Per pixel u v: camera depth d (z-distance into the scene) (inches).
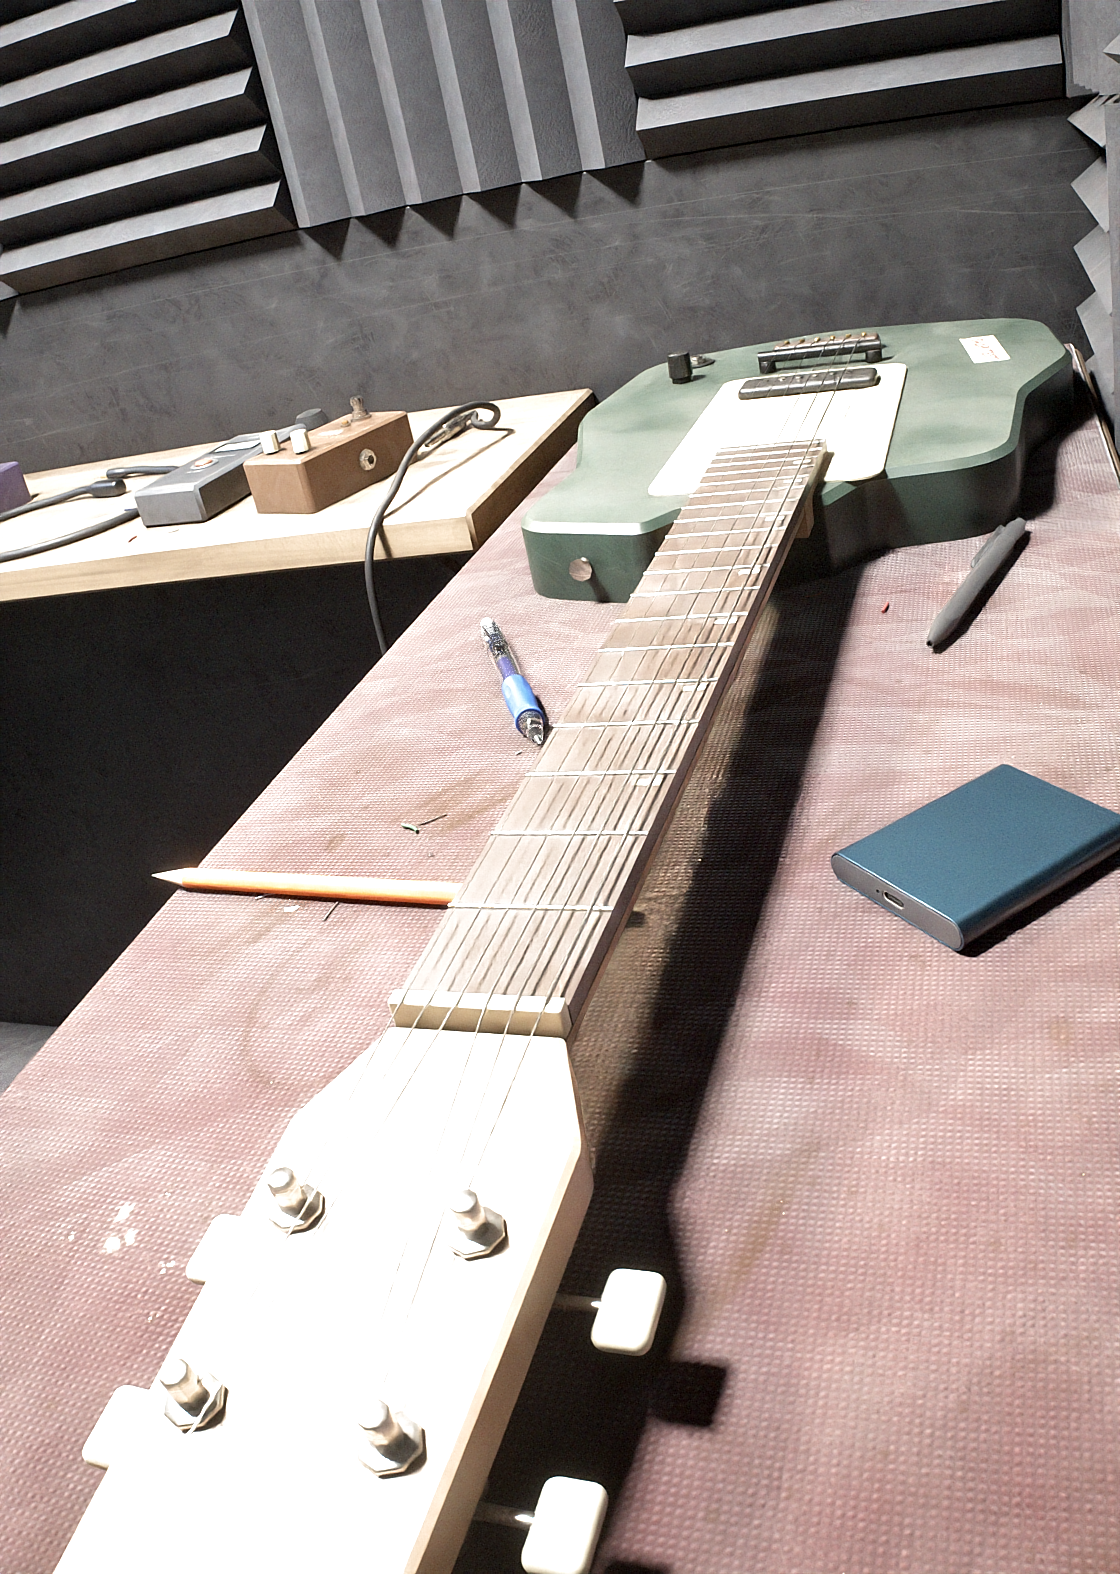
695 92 37.49
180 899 18.17
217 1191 12.81
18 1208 13.09
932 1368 9.48
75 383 49.39
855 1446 9.04
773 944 14.60
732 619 17.95
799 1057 12.89
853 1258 10.58
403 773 20.24
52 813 62.49
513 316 43.11
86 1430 10.44
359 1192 10.08
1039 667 19.12
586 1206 10.17
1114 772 16.20
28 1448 10.35
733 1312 10.35
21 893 66.43
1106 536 23.06
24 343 49.09
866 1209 11.01
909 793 16.79
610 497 25.57
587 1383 10.03
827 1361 9.75
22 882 65.94
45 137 43.65
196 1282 10.61
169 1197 12.86
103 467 49.52
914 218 37.77
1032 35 34.03
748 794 17.60
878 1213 10.94
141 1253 12.22
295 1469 8.10
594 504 25.36
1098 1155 10.93
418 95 39.46
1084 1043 12.17
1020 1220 10.52
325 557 35.14
